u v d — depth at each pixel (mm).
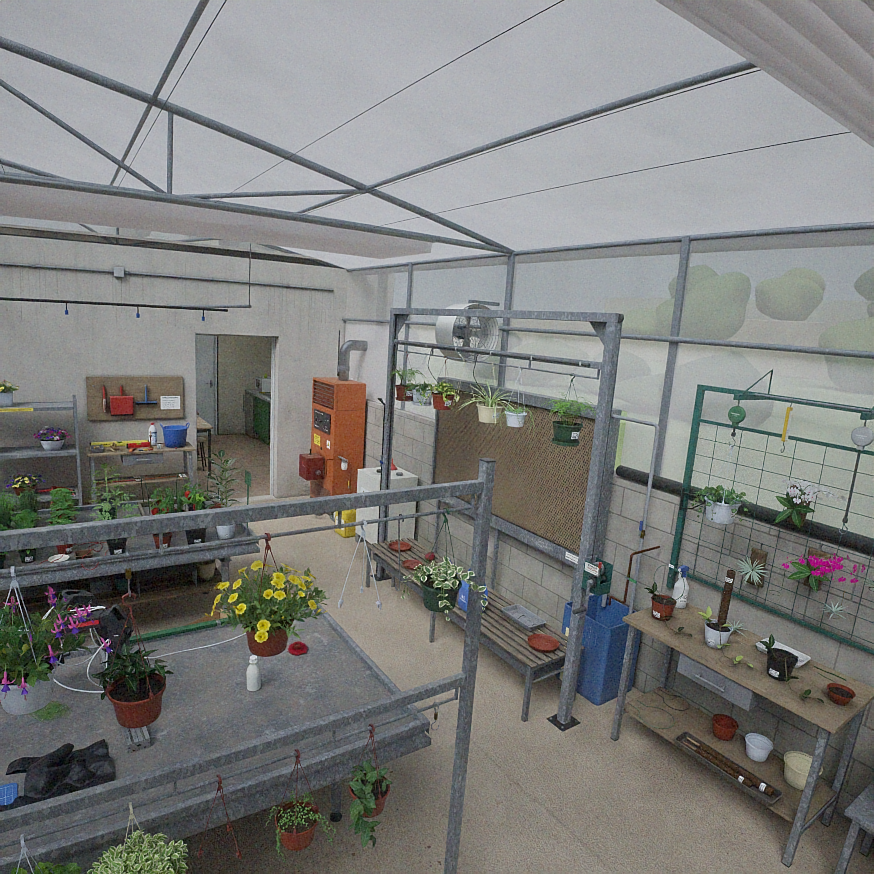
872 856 2565
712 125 2242
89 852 1676
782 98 1964
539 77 2220
